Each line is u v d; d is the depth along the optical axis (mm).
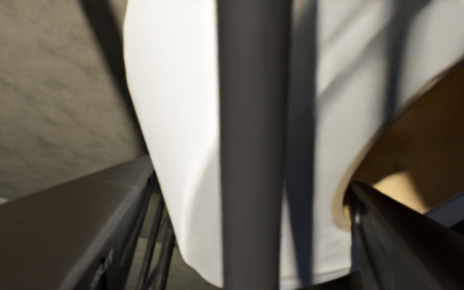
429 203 129
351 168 82
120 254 77
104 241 62
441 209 132
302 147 68
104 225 65
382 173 138
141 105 90
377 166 140
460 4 56
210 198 68
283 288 130
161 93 73
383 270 80
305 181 78
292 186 77
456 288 60
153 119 80
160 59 73
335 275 143
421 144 142
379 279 81
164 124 73
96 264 59
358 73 59
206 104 57
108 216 68
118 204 73
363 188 100
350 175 84
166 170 76
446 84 142
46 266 52
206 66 58
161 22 72
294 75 52
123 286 80
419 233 78
